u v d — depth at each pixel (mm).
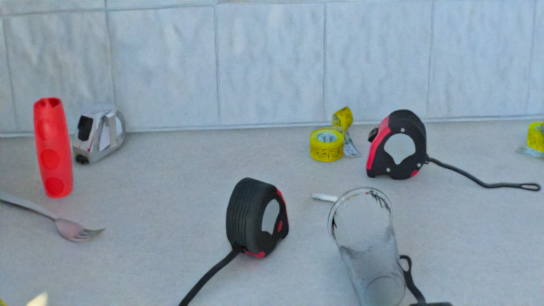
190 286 723
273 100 1018
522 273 722
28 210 850
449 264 741
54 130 840
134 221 826
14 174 926
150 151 973
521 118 1031
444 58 1000
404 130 865
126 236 800
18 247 784
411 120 865
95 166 940
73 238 790
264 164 935
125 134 1019
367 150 960
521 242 769
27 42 978
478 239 777
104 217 835
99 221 827
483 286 708
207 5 969
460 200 847
